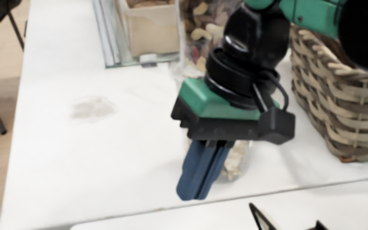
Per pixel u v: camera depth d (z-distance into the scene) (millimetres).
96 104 841
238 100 391
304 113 793
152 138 746
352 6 301
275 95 847
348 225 578
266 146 718
